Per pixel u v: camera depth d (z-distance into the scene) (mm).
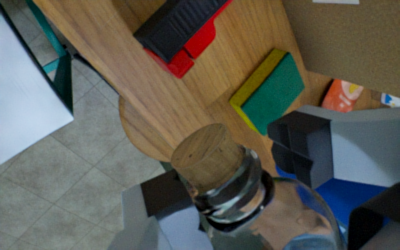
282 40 244
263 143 298
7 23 230
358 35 181
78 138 1035
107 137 1112
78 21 140
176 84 198
